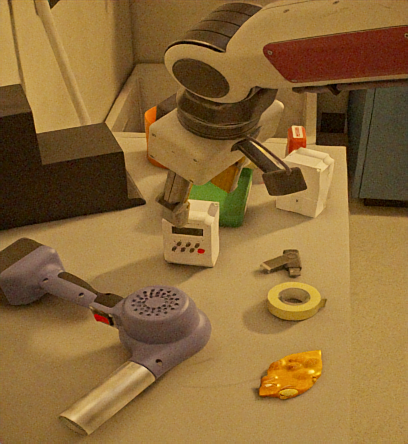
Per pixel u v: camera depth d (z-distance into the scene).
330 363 0.824
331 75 0.476
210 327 0.811
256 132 0.652
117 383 0.743
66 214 1.036
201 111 0.592
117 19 2.382
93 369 0.818
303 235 1.011
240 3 0.547
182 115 0.628
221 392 0.792
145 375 0.757
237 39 0.506
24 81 1.612
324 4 0.453
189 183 0.709
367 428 1.739
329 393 0.788
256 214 1.049
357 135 2.281
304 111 2.642
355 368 1.901
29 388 0.794
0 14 1.415
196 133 0.635
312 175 0.990
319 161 0.992
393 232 2.361
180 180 0.704
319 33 0.455
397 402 1.803
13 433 0.742
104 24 2.228
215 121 0.598
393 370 1.892
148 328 0.765
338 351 0.839
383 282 2.170
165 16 2.555
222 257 0.975
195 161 0.636
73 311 0.894
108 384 0.742
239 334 0.863
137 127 2.688
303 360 0.818
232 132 0.629
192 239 0.914
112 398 0.732
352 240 2.329
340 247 0.990
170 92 2.638
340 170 1.139
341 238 1.005
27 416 0.761
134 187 1.075
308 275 0.945
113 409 0.732
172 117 0.645
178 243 0.920
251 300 0.909
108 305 0.816
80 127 1.034
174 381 0.805
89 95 2.162
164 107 0.672
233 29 0.528
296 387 0.788
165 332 0.767
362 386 1.850
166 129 0.638
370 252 2.282
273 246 0.992
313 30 0.458
